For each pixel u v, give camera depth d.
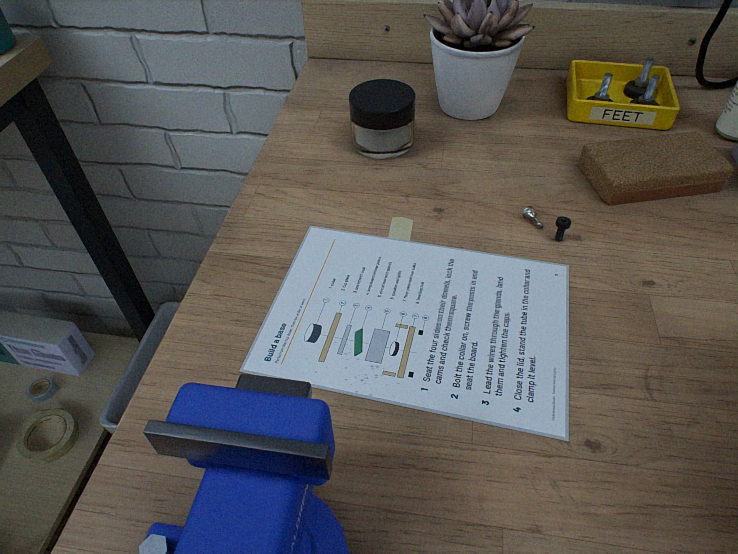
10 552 0.926
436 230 0.446
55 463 1.033
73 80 0.804
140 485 0.307
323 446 0.209
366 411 0.335
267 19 0.690
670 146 0.476
